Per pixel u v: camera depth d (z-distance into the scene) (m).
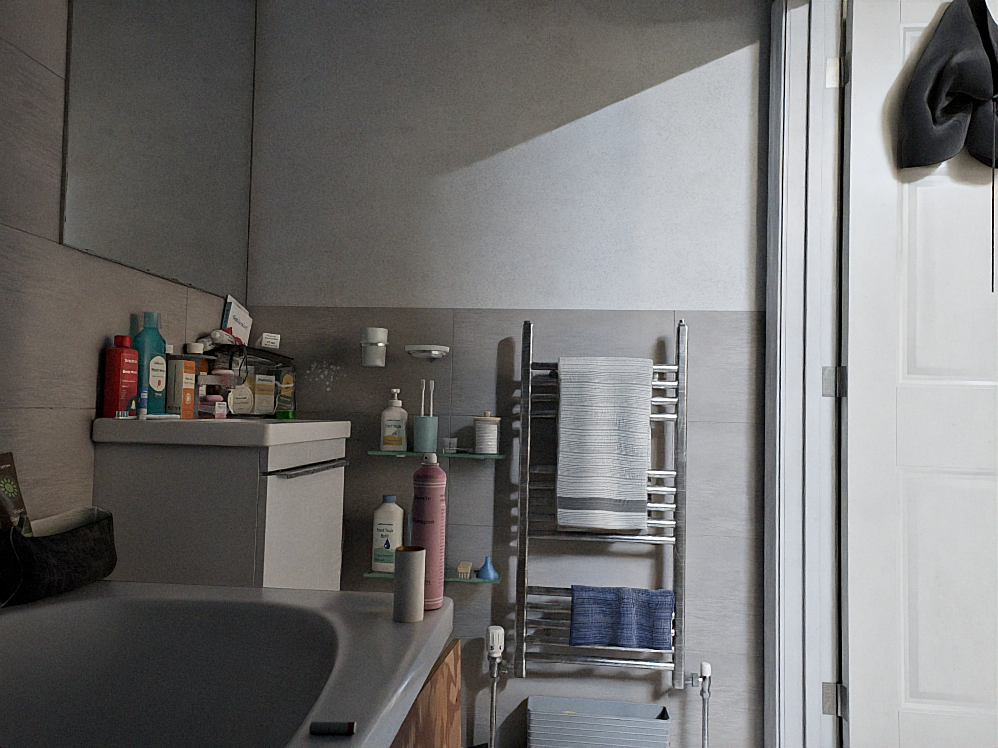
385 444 1.921
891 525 1.716
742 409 1.897
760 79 1.940
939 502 1.713
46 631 1.090
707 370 1.911
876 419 1.729
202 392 1.748
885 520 1.718
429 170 2.025
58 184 1.315
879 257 1.746
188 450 1.406
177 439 1.389
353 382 2.012
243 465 1.393
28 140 1.244
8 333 1.206
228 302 1.930
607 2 1.993
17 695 1.044
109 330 1.462
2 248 1.191
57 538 1.196
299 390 2.028
